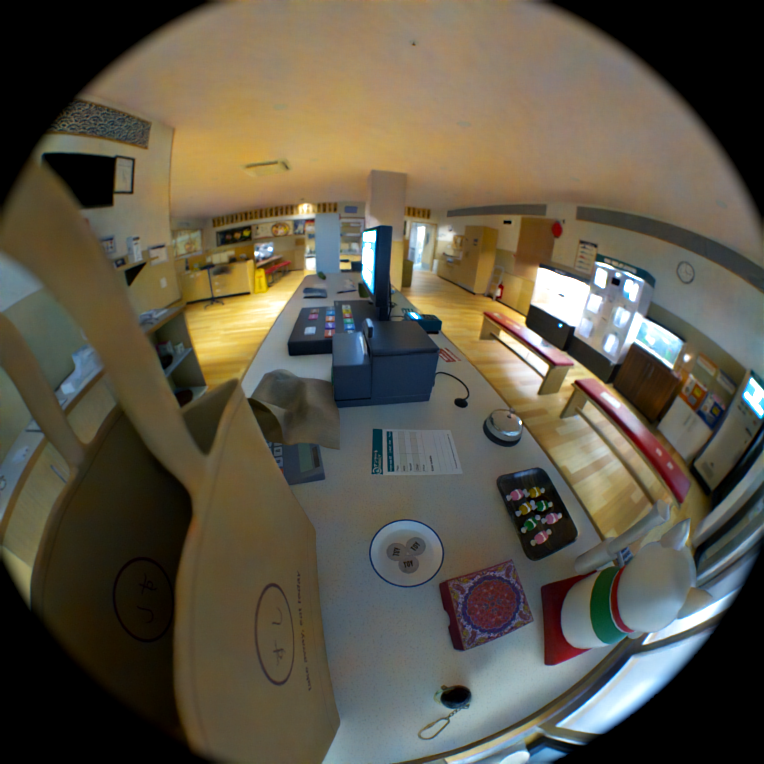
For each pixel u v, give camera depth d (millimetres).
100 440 73
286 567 136
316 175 3737
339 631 156
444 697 75
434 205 7056
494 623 140
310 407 409
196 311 4271
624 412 1265
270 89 746
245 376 546
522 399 2099
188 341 1576
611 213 1901
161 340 1495
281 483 172
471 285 5996
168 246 1432
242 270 4783
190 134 970
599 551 139
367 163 3102
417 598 194
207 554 57
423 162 2854
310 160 2778
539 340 2345
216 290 4874
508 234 4699
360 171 3604
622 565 103
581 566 154
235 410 114
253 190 4156
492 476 342
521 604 152
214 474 81
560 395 2184
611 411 1283
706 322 831
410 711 68
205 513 66
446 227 7792
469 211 6077
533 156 1619
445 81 734
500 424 395
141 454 112
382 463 363
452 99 976
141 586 62
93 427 542
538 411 1947
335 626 161
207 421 120
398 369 440
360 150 2477
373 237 546
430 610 180
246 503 106
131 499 90
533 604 162
